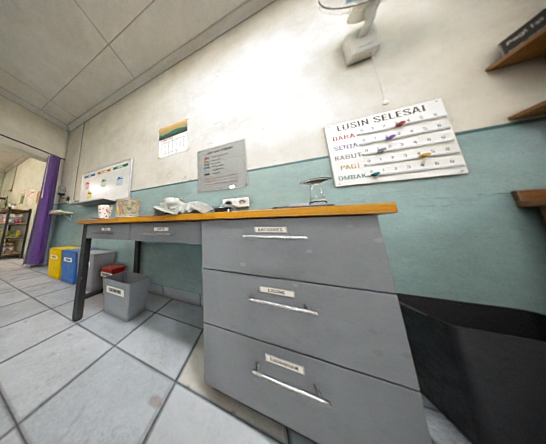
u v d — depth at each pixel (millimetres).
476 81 586
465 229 546
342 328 311
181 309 925
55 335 684
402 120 658
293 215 374
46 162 2130
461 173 563
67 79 1669
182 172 1212
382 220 647
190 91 1311
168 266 1135
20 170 3547
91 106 2027
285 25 993
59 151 2326
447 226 565
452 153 579
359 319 302
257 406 358
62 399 425
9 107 1866
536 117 514
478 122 569
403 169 634
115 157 1710
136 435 351
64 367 524
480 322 467
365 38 731
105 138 1885
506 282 493
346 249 327
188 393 443
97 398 428
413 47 686
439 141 594
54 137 2280
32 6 1128
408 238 605
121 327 746
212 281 456
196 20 1194
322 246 347
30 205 2826
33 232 1903
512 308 448
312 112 838
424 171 606
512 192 511
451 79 617
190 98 1298
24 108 1993
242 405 414
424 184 608
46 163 2113
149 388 457
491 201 530
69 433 353
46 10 1148
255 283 400
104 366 530
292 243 375
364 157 698
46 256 2084
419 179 616
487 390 328
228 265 441
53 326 748
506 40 541
